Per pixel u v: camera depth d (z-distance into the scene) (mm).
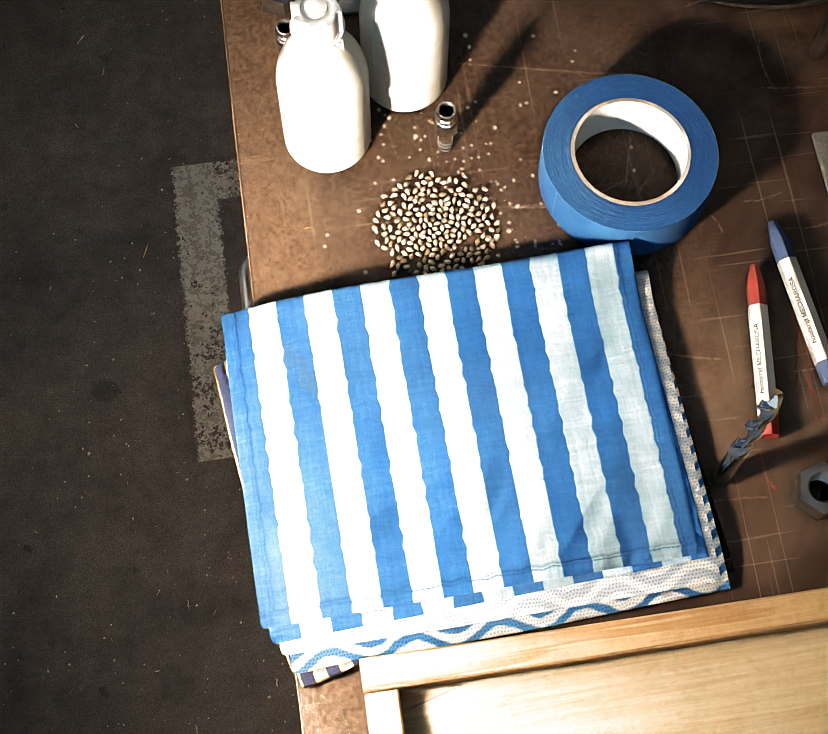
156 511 1840
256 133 1014
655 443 922
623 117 1005
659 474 914
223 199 2003
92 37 2099
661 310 969
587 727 856
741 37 1050
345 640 873
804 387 950
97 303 1944
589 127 1000
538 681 866
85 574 1808
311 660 870
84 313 1939
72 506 1840
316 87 910
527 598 886
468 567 890
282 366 937
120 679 1761
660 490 910
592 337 948
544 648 857
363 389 932
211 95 2065
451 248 984
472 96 1028
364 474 911
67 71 2077
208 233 1985
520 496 908
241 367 939
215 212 1996
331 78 907
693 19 1055
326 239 985
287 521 899
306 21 867
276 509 903
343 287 972
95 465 1861
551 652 856
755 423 817
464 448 919
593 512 904
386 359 940
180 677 1763
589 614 885
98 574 1809
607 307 955
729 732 856
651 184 1004
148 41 2097
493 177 1004
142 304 1945
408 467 913
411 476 911
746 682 867
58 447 1869
